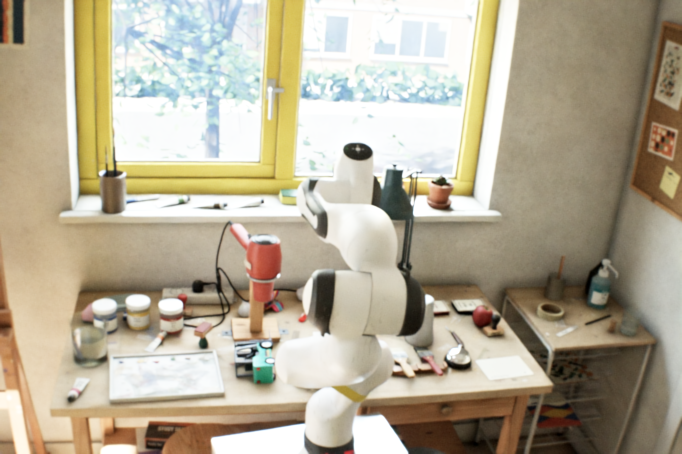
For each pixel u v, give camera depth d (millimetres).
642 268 2527
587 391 2887
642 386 2508
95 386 1888
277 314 2339
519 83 2392
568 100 2451
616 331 2429
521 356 2206
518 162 2508
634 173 2547
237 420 2708
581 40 2372
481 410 2111
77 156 2343
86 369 1955
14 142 2139
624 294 2640
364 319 1246
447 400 2011
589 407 2867
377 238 1287
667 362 2368
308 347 1496
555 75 2405
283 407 1910
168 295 2321
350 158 1602
